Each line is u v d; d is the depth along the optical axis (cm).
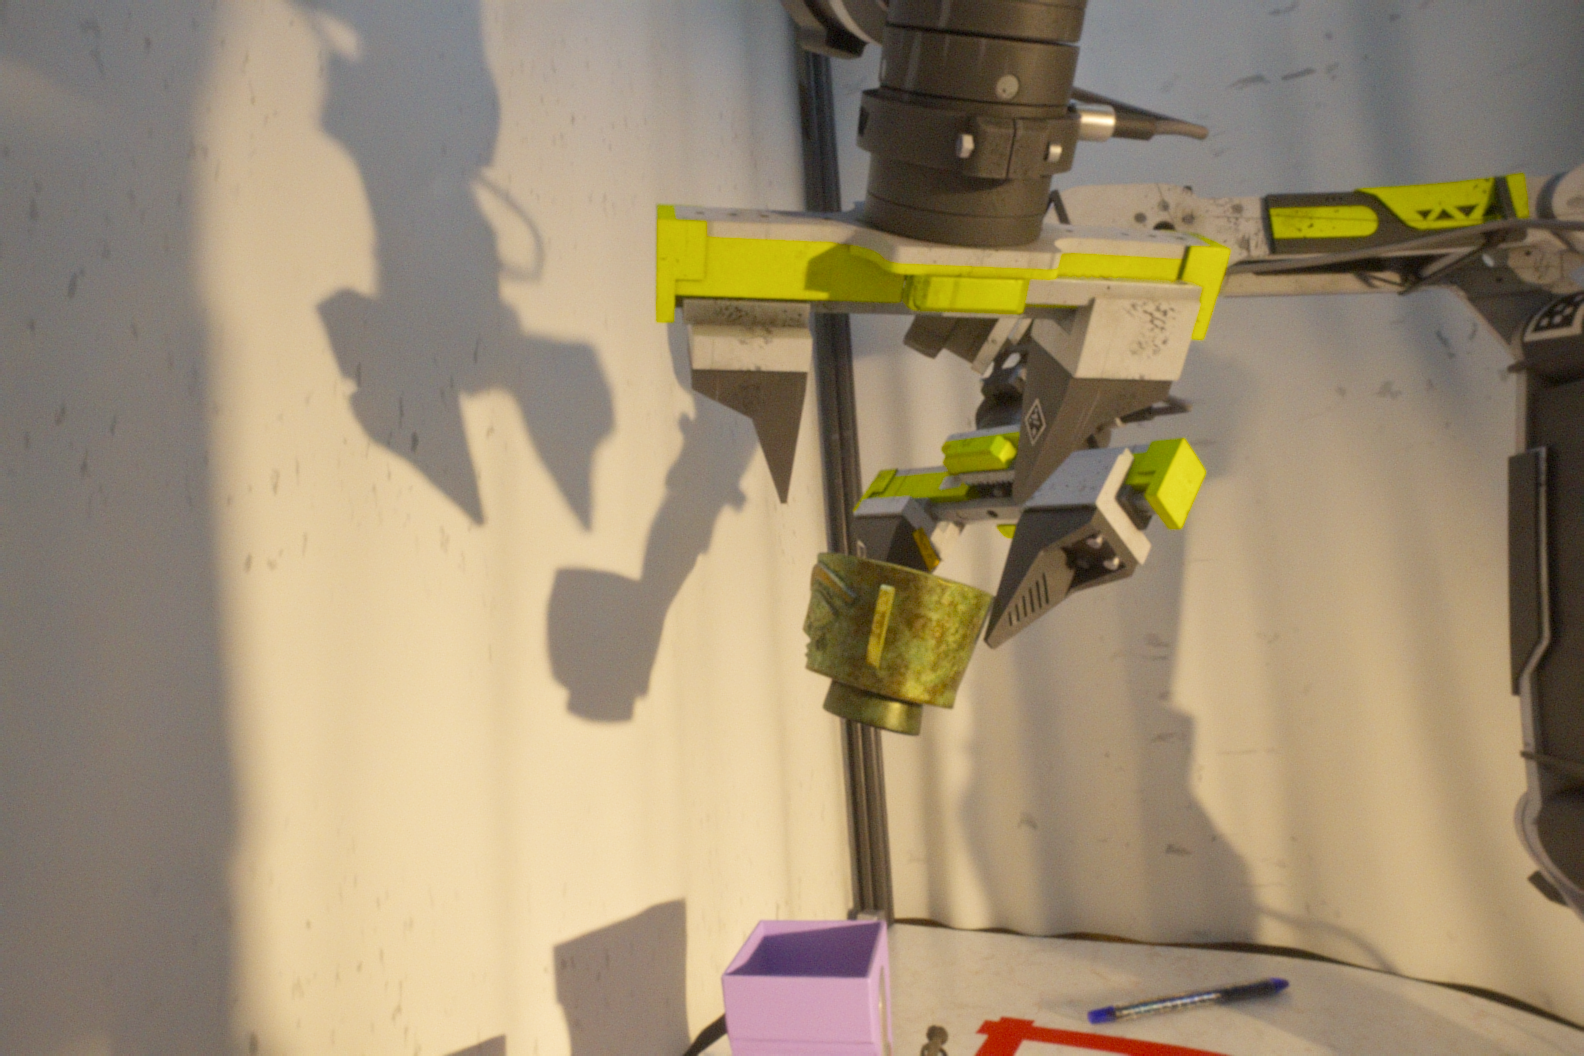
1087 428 31.5
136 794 31.0
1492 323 49.7
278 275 38.0
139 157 33.0
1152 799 70.1
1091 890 72.5
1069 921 72.7
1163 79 76.3
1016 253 26.3
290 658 36.1
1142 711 71.1
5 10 30.8
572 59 59.5
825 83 89.0
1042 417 32.0
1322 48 69.7
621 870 52.2
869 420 86.4
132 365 32.1
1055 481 38.7
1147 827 69.9
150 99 33.8
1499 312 49.7
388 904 39.7
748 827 66.0
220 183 36.6
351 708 38.9
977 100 24.2
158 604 32.5
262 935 33.6
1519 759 59.8
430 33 48.0
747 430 72.6
